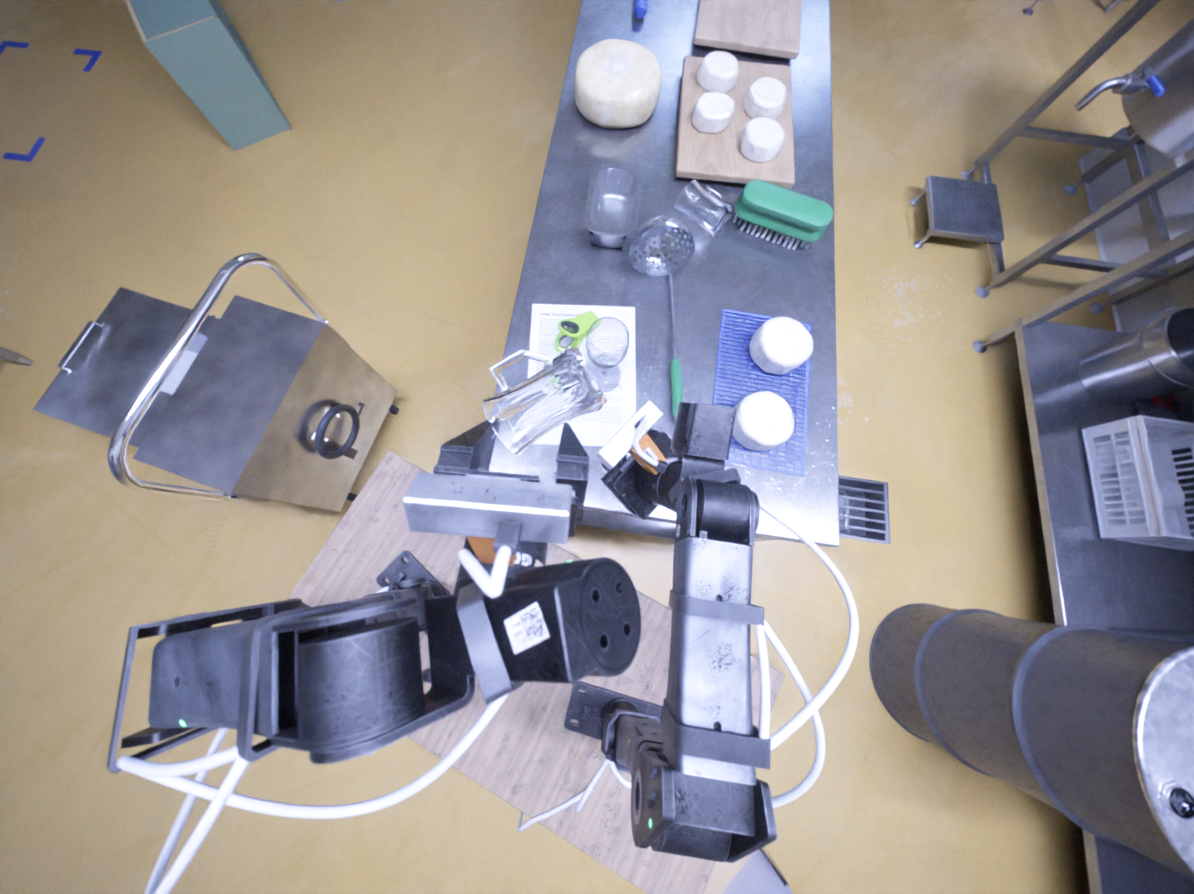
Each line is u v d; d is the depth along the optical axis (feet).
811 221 2.601
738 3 3.342
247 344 3.585
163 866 0.857
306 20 7.494
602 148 3.049
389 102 6.984
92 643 4.751
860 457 5.437
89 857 4.221
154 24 5.352
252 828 4.306
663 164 3.016
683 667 1.032
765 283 2.759
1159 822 2.390
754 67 3.152
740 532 1.164
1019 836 4.357
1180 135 4.243
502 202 6.457
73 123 6.802
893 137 6.905
